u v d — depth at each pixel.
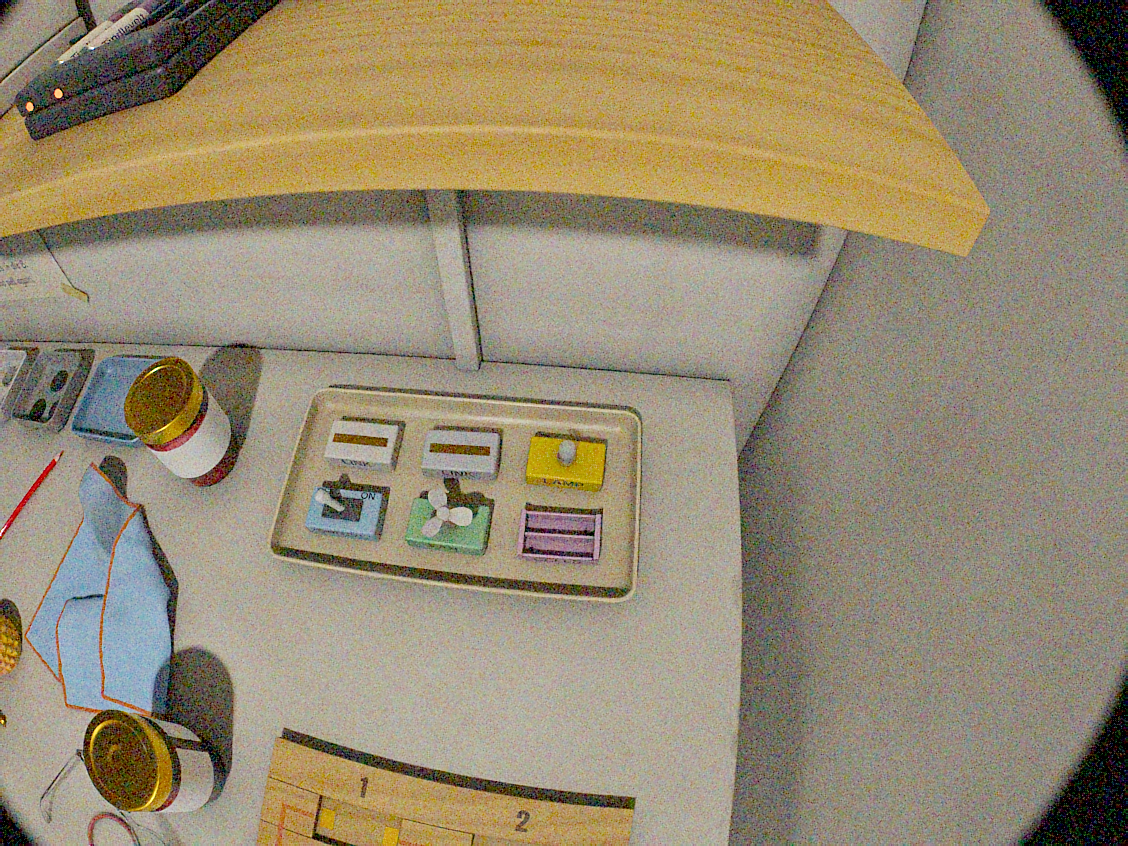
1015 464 0.187
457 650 0.415
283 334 0.557
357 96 0.140
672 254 0.425
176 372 0.428
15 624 0.399
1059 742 0.115
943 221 0.125
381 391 0.538
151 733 0.282
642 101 0.133
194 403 0.420
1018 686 0.153
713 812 0.340
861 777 0.259
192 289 0.507
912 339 0.290
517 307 0.495
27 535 0.454
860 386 0.360
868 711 0.277
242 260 0.471
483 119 0.129
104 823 0.307
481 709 0.391
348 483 0.485
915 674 0.238
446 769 0.366
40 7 0.195
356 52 0.158
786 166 0.124
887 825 0.211
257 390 0.543
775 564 0.497
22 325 0.581
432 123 0.129
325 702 0.391
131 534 0.442
